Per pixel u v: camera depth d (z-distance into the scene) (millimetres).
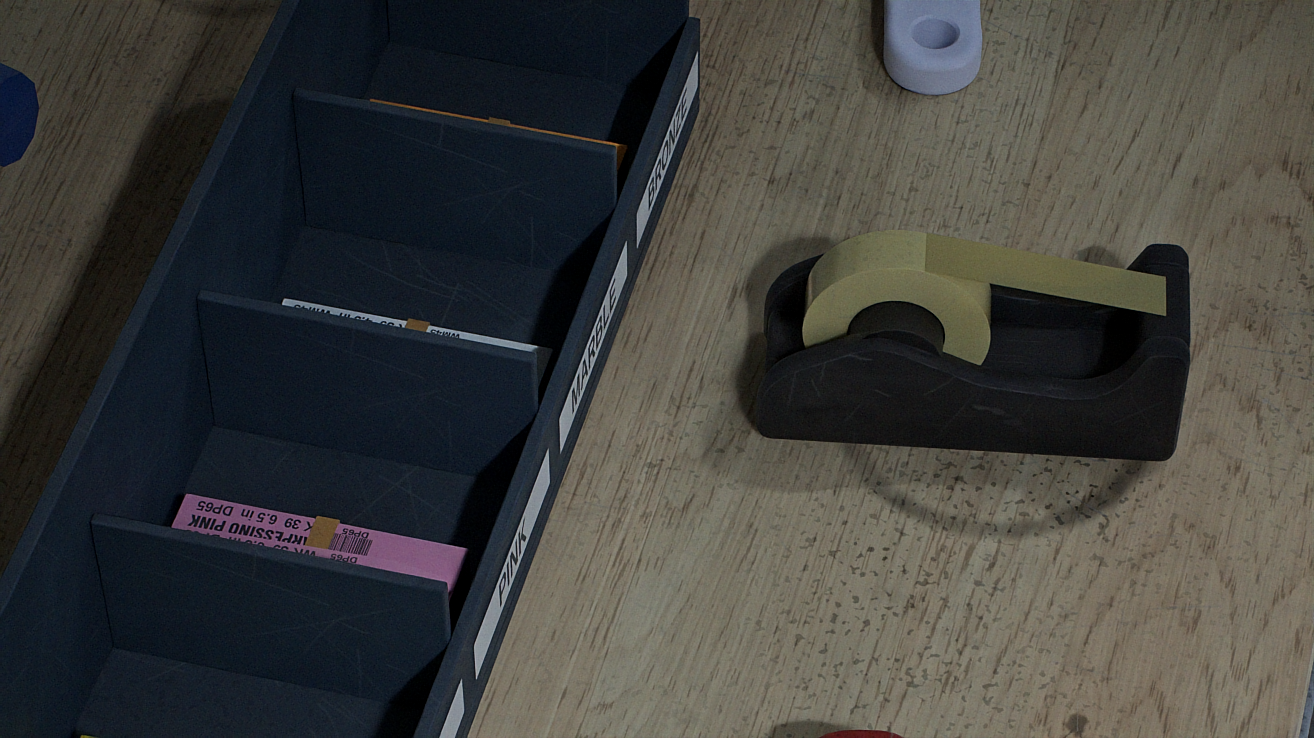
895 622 1256
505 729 1223
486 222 1332
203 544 1174
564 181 1307
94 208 1371
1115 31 1447
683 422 1311
